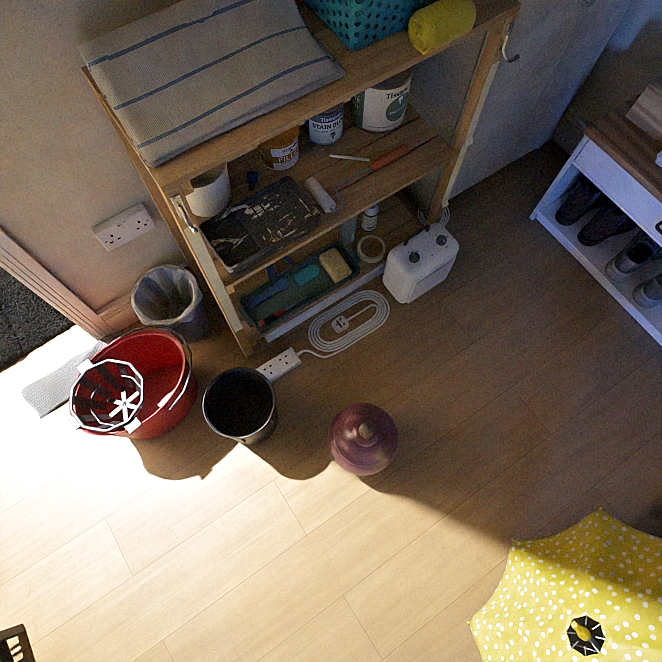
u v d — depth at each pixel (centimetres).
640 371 161.1
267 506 145.2
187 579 137.9
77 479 147.8
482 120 143.7
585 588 115.1
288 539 141.8
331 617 134.5
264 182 127.8
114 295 151.4
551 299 170.7
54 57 86.6
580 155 148.7
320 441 152.3
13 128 92.4
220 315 168.0
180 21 82.5
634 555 117.0
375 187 127.4
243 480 147.9
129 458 150.2
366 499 146.0
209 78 83.7
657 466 149.8
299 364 161.1
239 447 151.5
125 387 142.5
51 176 105.3
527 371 161.0
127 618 134.3
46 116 94.2
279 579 138.0
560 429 153.9
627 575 113.5
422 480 148.1
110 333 163.6
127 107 80.6
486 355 163.0
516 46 122.4
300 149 132.0
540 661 112.0
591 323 167.4
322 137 129.7
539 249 178.2
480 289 172.1
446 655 131.3
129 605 135.5
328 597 136.3
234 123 82.5
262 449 151.3
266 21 86.9
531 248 178.3
